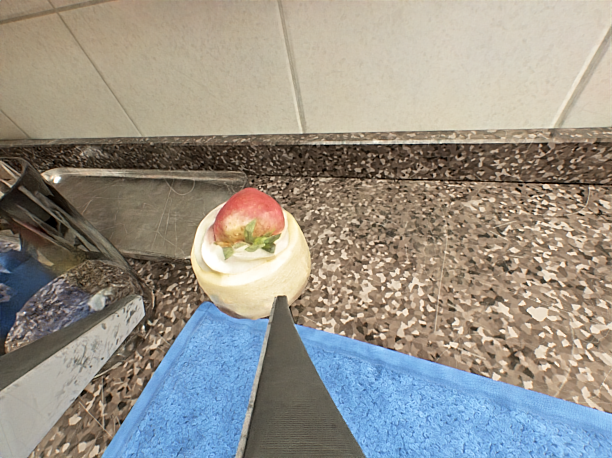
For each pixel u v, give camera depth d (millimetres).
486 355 140
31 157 360
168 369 158
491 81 187
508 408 122
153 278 212
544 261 169
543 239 180
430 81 196
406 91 205
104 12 214
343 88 214
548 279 161
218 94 245
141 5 204
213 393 146
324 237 212
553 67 173
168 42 220
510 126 206
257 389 55
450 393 129
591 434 112
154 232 244
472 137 202
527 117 198
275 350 66
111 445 137
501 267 171
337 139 231
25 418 56
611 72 168
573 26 156
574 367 131
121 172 316
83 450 141
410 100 209
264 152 256
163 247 229
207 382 150
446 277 173
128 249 219
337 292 178
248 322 170
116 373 166
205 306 183
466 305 159
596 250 169
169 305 193
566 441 112
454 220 202
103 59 247
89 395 160
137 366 167
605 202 191
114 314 84
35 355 62
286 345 68
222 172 274
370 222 214
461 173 222
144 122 293
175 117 277
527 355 137
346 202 234
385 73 199
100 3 210
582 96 180
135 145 293
